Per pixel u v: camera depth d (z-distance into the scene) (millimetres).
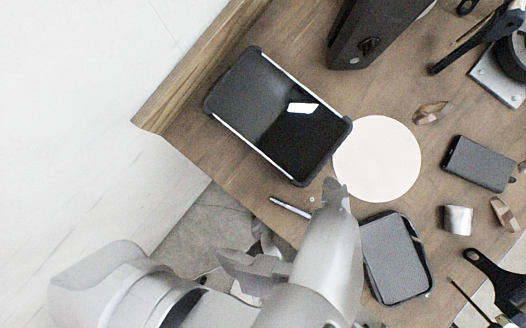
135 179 458
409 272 344
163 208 805
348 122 333
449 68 368
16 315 433
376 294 338
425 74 368
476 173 347
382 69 370
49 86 195
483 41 286
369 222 344
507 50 332
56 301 159
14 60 163
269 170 370
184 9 261
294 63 375
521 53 326
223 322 122
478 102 364
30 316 490
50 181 271
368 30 266
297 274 145
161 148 460
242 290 186
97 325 132
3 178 218
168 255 1267
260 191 369
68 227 373
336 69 367
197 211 1271
